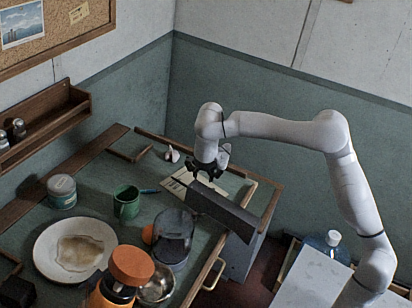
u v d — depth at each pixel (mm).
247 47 1737
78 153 1495
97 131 1584
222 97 1927
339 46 1567
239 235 1233
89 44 1339
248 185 1485
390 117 1622
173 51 1916
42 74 1191
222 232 1289
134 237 1225
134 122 1844
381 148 1707
